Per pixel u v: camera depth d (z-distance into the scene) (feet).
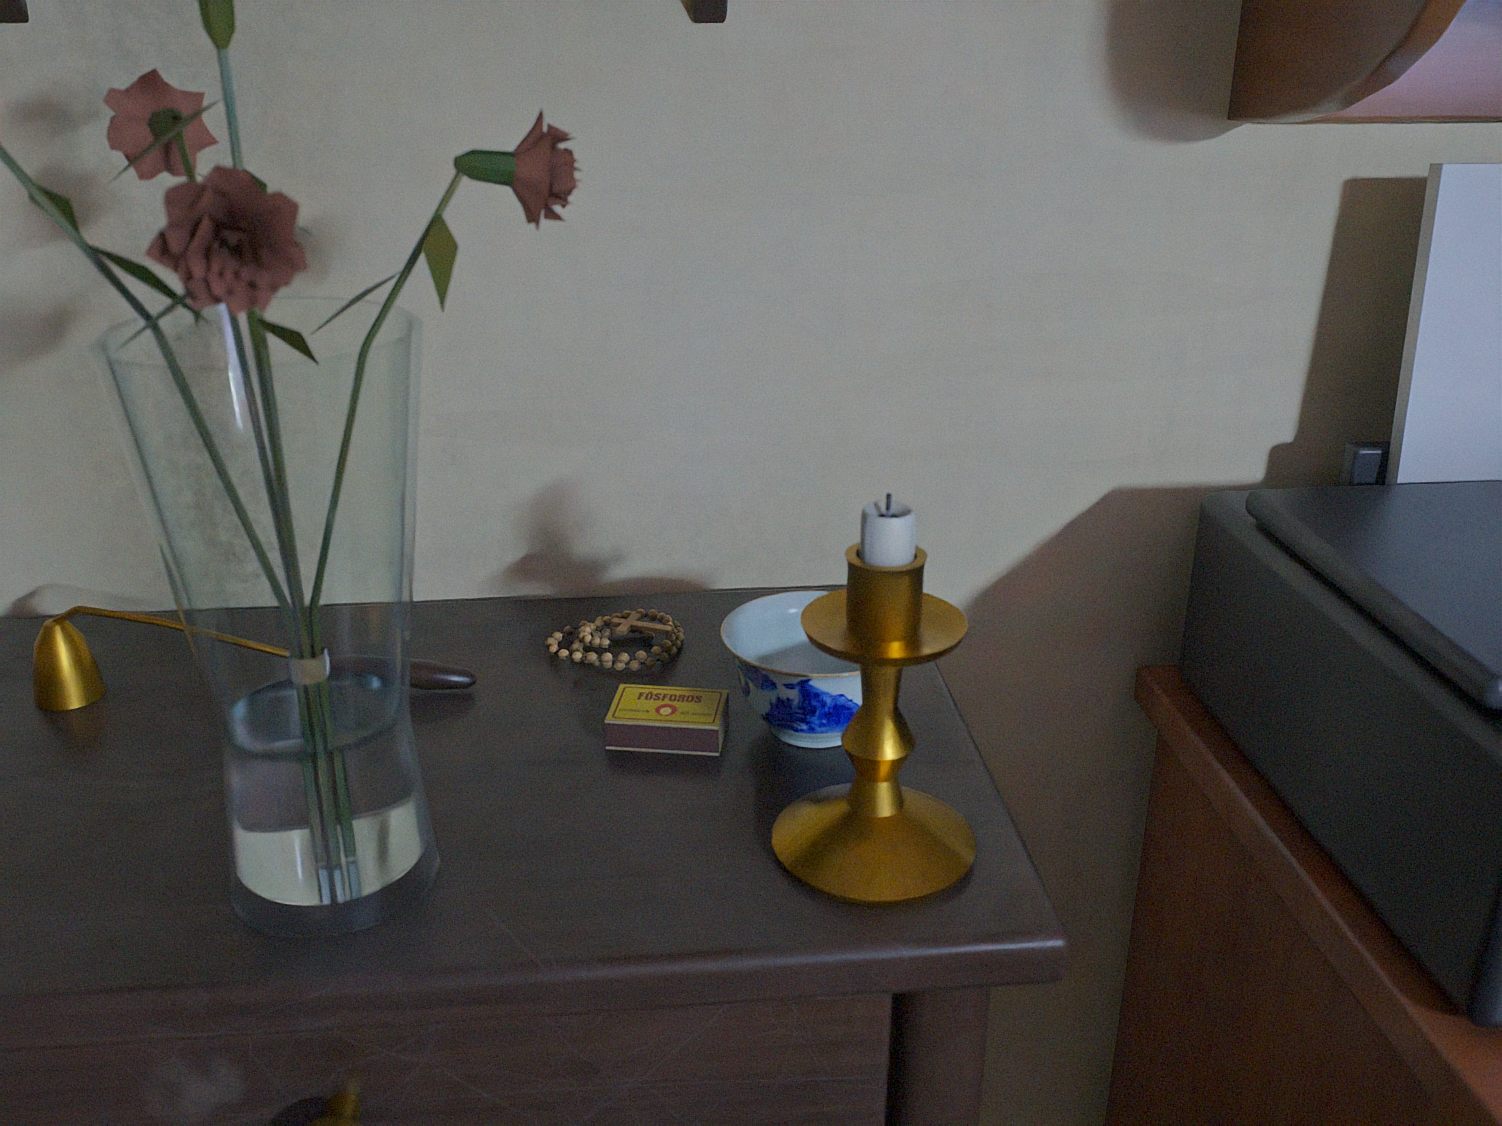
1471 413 2.437
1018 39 2.333
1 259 2.308
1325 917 2.035
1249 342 2.587
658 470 2.570
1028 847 2.993
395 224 2.349
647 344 2.474
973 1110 1.863
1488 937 1.714
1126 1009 3.023
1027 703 2.849
